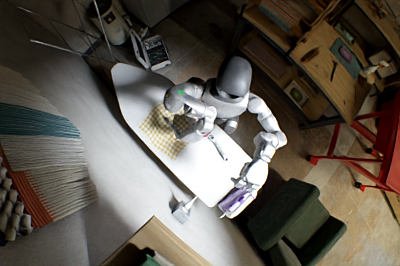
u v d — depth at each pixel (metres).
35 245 0.158
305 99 1.524
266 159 0.459
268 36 1.024
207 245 0.656
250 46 1.507
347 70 0.979
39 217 0.185
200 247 0.596
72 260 0.194
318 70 0.982
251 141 1.713
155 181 0.819
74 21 1.230
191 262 0.206
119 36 1.548
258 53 1.504
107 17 1.207
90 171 0.438
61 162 0.323
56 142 0.350
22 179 0.200
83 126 0.598
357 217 1.663
